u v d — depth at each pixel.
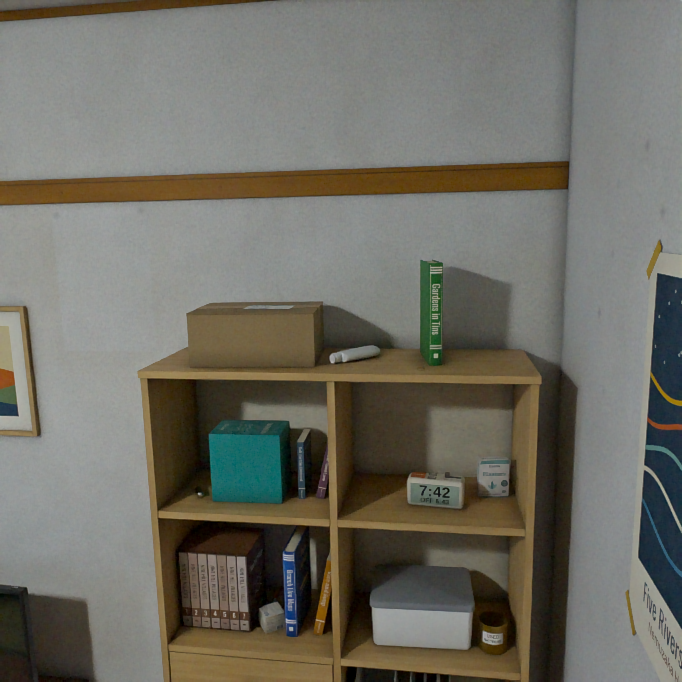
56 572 1.993
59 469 1.925
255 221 1.700
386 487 1.663
